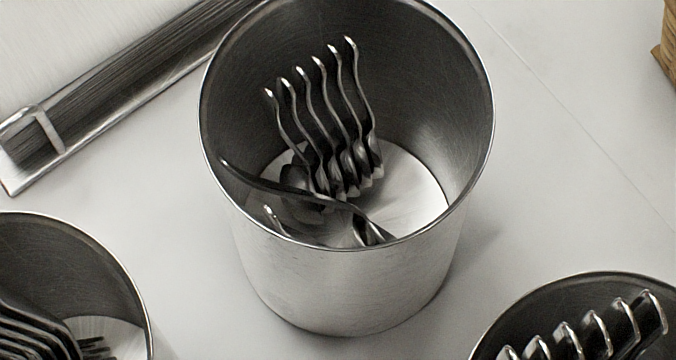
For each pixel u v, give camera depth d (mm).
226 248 507
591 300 388
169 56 535
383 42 435
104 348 483
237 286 500
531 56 539
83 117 525
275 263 410
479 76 391
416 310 488
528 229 509
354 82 411
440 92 442
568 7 549
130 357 487
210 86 390
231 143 449
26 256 409
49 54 498
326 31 430
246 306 497
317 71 388
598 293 379
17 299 372
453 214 388
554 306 389
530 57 539
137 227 510
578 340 296
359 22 424
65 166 521
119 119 526
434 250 411
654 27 545
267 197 513
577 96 532
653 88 533
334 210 511
